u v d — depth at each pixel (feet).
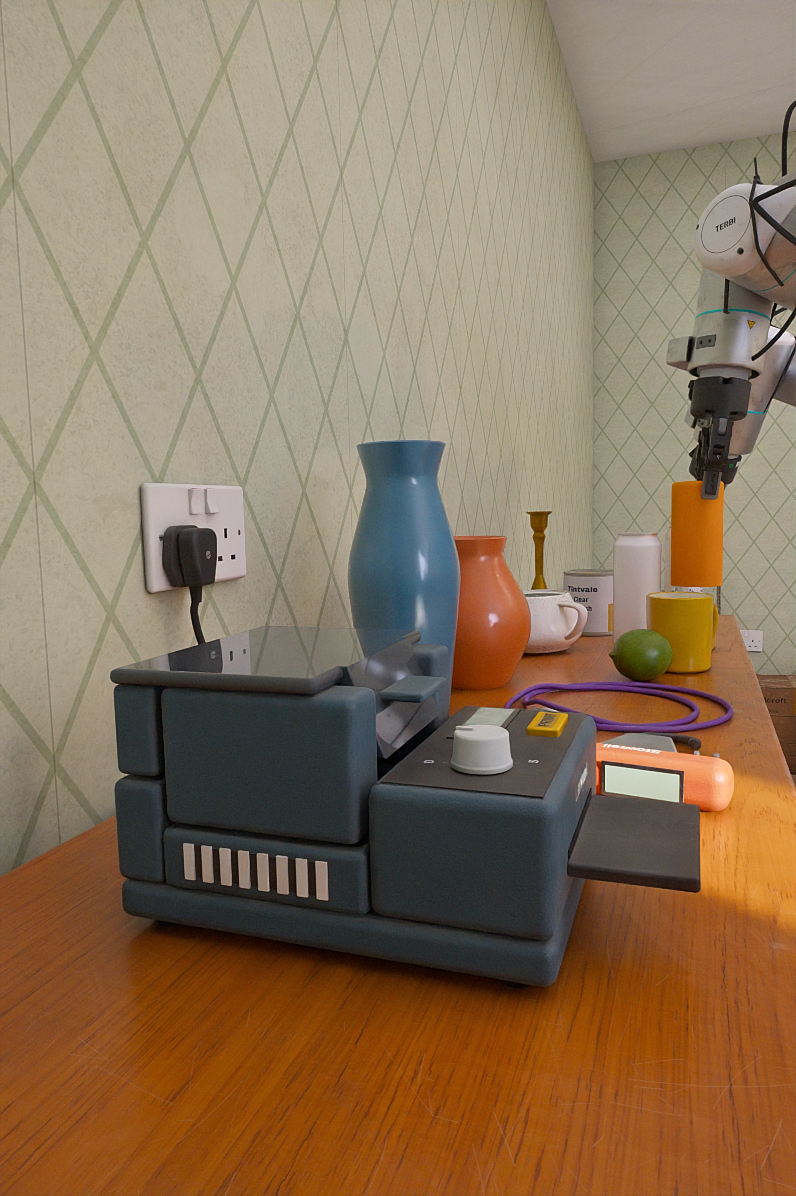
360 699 1.216
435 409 4.478
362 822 1.223
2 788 1.698
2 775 1.698
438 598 2.552
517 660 3.127
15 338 1.713
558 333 8.401
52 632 1.824
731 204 3.164
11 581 1.712
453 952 1.168
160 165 2.164
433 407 4.443
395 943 1.198
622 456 11.325
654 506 11.256
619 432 11.303
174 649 2.255
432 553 2.534
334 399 3.227
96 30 1.927
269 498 2.746
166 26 2.179
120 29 2.007
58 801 1.849
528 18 6.708
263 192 2.677
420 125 4.165
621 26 7.888
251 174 2.603
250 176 2.598
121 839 1.347
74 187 1.867
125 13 2.023
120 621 2.040
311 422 3.037
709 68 8.691
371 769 1.254
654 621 3.337
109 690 2.006
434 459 2.574
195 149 2.313
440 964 1.179
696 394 3.738
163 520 2.151
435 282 4.443
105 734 1.994
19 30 1.710
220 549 2.412
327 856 1.222
